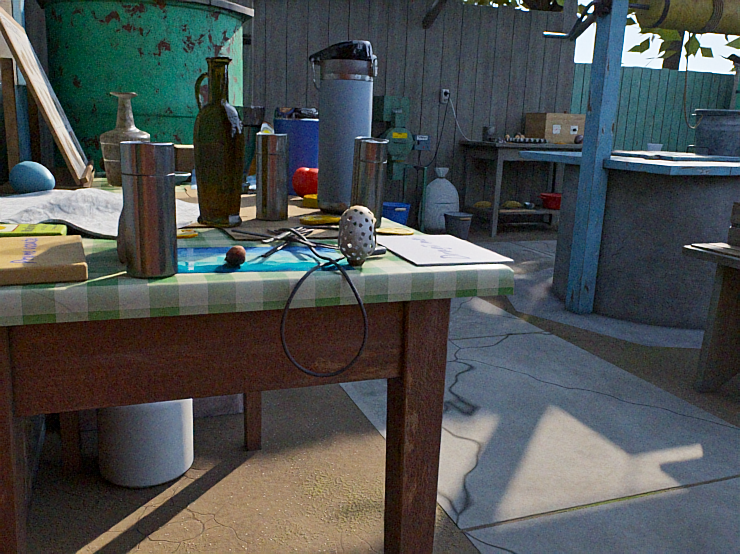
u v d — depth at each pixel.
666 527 1.519
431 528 0.801
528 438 1.931
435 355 0.750
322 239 0.821
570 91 6.000
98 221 0.847
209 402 1.993
